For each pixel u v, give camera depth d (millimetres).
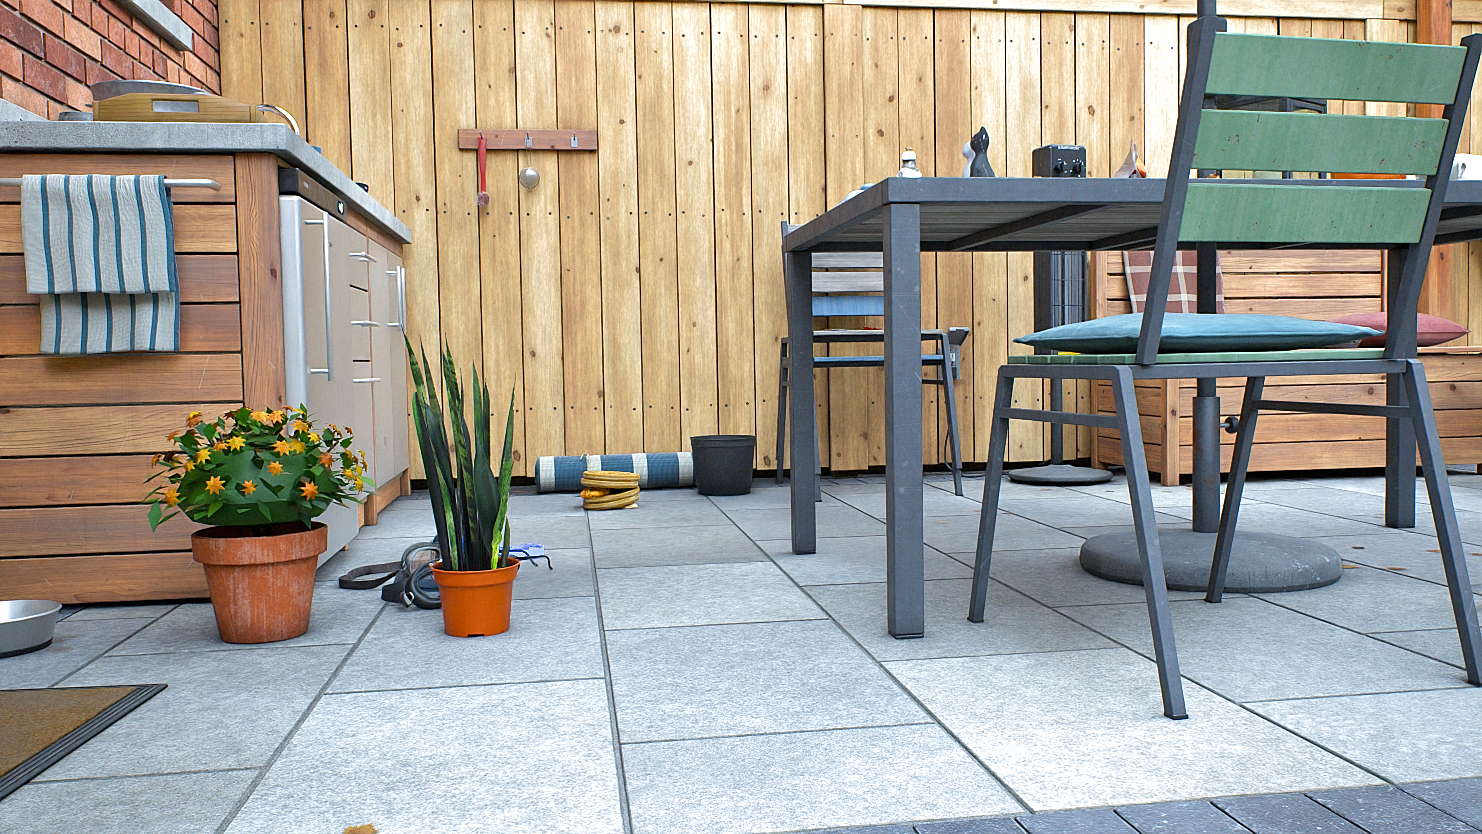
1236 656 1767
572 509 3643
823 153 4350
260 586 1938
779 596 2266
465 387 4193
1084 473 4062
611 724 1497
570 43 4195
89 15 2919
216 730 1496
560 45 4190
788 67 4316
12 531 2233
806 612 2120
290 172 2325
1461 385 4114
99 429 2248
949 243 2774
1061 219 2159
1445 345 4636
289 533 2108
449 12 4127
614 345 4265
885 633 1952
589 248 4237
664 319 4288
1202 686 1621
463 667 1782
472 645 1919
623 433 4284
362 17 4085
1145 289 4454
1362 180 1989
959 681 1656
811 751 1376
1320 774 1271
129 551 2267
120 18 3126
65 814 1224
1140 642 1862
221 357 2276
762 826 1159
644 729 1469
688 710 1545
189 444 1920
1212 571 2131
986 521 1959
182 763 1374
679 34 4251
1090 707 1525
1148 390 4079
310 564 2002
